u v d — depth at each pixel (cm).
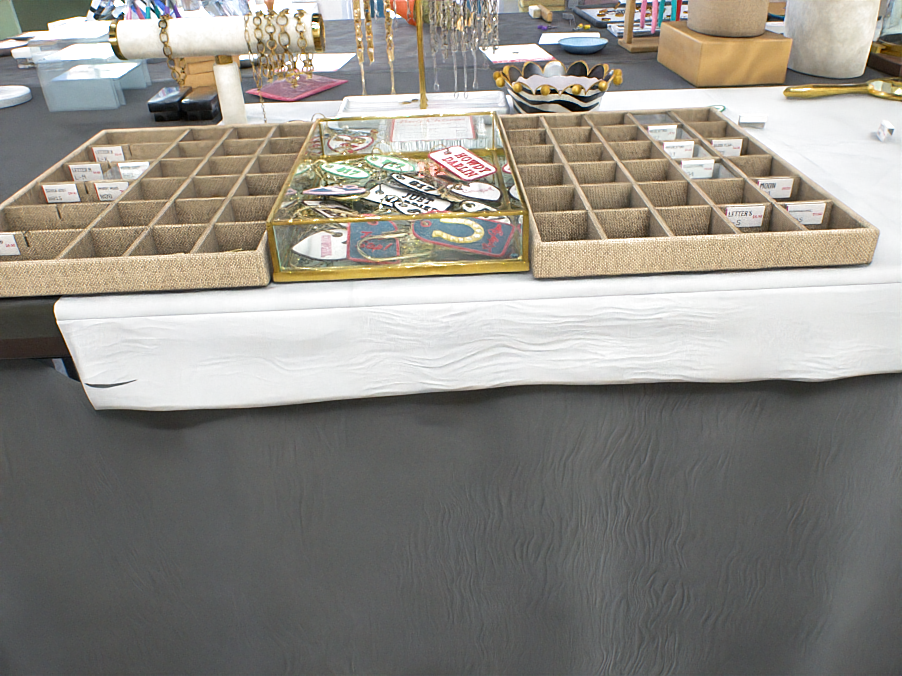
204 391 55.0
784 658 75.6
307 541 66.1
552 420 58.9
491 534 66.2
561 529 65.7
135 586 70.0
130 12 119.2
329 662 74.5
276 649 71.8
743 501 65.8
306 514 64.5
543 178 65.8
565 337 53.8
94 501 64.8
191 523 67.1
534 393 57.9
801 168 71.0
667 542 68.5
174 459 62.9
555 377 55.6
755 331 53.9
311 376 54.8
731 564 69.8
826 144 77.1
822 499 64.2
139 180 65.2
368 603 71.2
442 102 92.1
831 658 78.3
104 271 51.0
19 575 65.3
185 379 54.5
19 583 65.8
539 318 52.5
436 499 64.3
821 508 64.8
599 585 70.6
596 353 54.6
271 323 52.1
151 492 64.9
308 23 76.8
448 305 52.1
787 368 56.1
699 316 53.0
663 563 70.2
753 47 98.1
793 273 52.3
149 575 69.7
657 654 77.5
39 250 56.2
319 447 60.8
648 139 71.4
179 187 65.7
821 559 68.4
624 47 126.0
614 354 54.6
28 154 83.6
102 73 122.4
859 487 64.0
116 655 73.9
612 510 65.9
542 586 69.3
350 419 59.2
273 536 64.7
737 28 98.1
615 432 61.0
